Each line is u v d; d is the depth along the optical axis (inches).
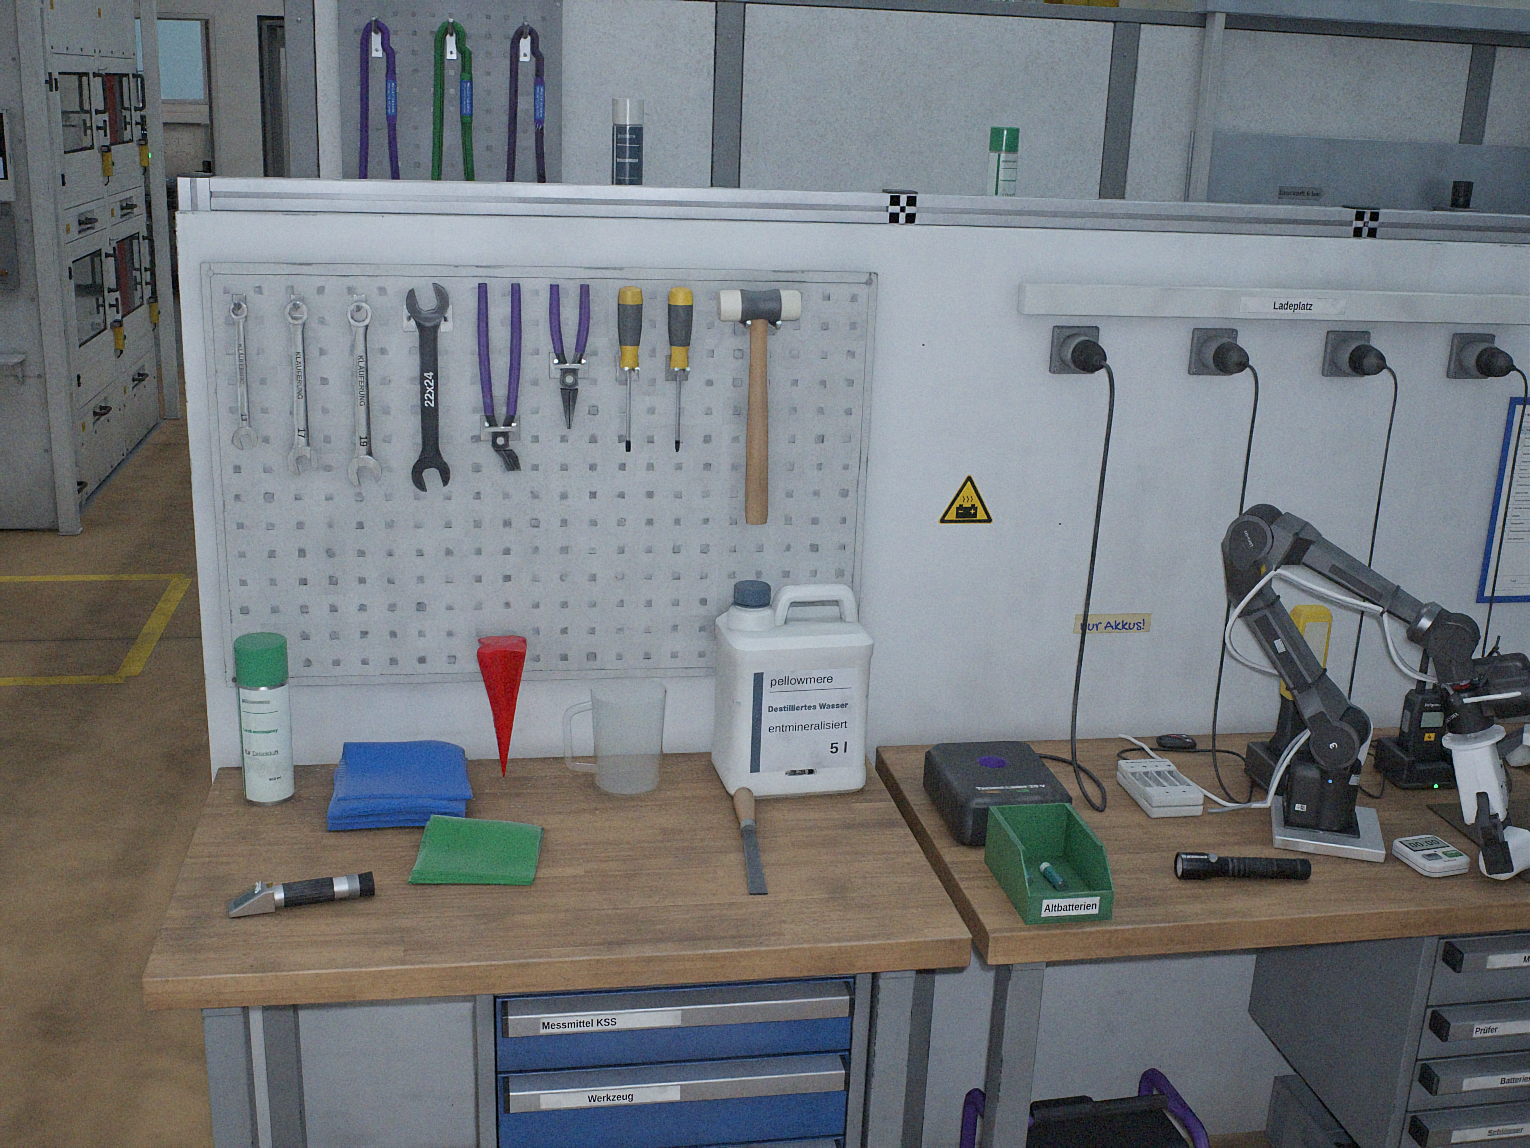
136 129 312.31
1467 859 78.16
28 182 236.30
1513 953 78.32
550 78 132.22
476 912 71.38
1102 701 93.23
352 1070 92.05
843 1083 73.79
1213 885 76.35
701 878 75.30
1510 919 75.88
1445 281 89.17
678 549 86.18
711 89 135.30
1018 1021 75.23
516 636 84.28
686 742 89.55
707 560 85.89
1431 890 76.50
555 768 86.81
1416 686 87.78
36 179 234.10
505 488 82.89
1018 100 139.94
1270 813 84.43
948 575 89.27
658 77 134.29
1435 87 145.99
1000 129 135.06
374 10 128.98
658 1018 71.10
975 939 73.29
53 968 129.04
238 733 85.03
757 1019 72.00
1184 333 87.45
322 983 66.32
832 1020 74.25
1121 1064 101.12
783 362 83.43
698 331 82.20
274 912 70.61
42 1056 117.32
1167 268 86.19
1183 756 91.51
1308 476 91.25
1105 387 87.59
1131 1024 100.34
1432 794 87.46
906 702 91.12
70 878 143.67
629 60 133.49
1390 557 93.71
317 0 128.03
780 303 80.55
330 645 83.75
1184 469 89.81
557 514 83.76
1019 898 72.84
